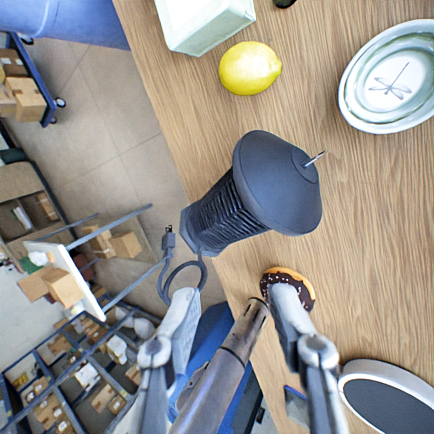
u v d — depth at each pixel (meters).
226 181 0.264
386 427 0.371
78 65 1.773
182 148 0.428
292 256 0.383
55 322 3.909
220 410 0.319
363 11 0.213
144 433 0.051
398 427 0.356
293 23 0.248
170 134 0.431
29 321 3.635
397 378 0.334
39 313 3.746
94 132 2.058
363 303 0.342
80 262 3.898
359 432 0.475
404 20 0.200
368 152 0.257
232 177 0.258
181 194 1.699
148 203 2.029
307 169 0.231
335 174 0.288
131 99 1.579
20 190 3.204
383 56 0.211
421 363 0.328
